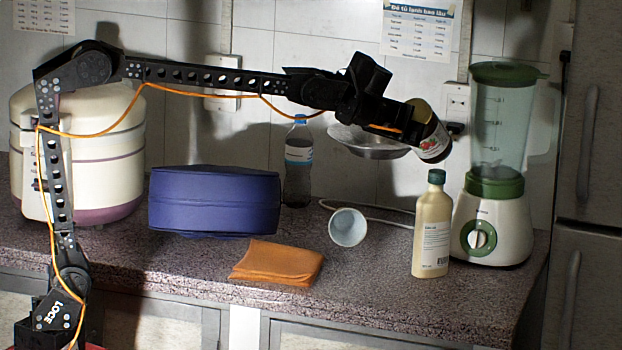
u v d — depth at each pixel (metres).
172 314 2.991
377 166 3.364
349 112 2.742
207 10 3.376
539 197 3.278
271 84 2.728
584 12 2.473
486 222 3.022
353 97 2.742
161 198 2.918
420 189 3.350
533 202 3.285
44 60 3.526
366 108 2.741
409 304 2.860
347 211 3.203
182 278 2.935
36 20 3.503
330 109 2.723
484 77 2.958
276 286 2.910
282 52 3.353
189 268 2.975
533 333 3.188
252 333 2.949
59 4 3.475
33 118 3.020
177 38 3.415
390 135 2.780
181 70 2.663
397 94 3.304
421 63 3.269
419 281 2.972
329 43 3.316
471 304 2.875
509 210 3.021
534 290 3.101
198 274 2.948
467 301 2.888
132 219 3.221
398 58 3.281
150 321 3.020
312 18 3.311
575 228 2.587
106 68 2.611
